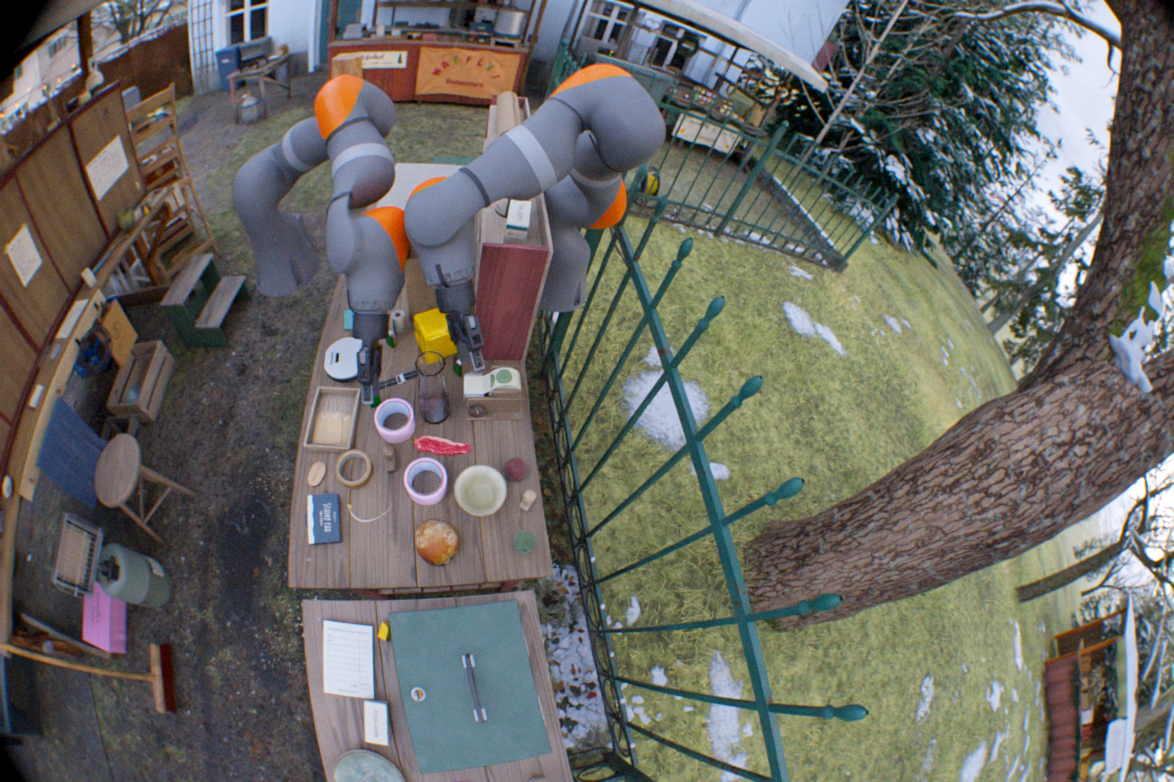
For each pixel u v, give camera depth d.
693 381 2.523
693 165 4.889
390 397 0.929
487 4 3.942
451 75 3.474
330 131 0.533
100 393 1.025
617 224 1.180
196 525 1.113
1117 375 0.445
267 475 1.386
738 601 0.669
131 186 0.759
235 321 1.656
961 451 0.977
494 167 0.554
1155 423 0.319
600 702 1.400
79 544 0.418
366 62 2.950
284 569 1.230
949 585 2.399
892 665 1.835
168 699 0.616
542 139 0.561
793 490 0.560
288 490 1.399
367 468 0.796
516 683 0.575
